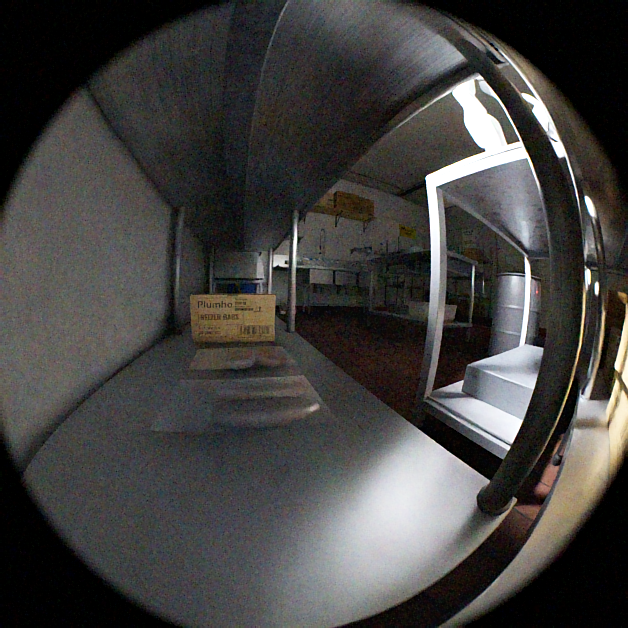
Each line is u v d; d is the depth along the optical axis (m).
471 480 0.167
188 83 0.154
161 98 0.163
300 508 0.164
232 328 0.813
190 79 0.145
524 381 0.397
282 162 0.555
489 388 0.494
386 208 4.693
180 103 0.206
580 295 0.068
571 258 0.071
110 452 0.156
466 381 0.586
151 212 0.581
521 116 0.053
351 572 0.084
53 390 0.146
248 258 2.093
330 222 4.299
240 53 0.109
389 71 0.164
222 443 0.256
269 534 0.126
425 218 5.156
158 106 0.183
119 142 0.224
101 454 0.142
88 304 0.295
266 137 0.414
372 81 0.202
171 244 0.876
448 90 0.151
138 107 0.151
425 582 0.055
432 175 0.494
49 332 0.155
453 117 1.522
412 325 3.226
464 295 4.228
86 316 0.288
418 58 0.107
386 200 4.661
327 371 0.578
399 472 0.212
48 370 0.142
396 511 0.152
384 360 1.443
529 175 0.263
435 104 1.405
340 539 0.124
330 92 0.250
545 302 2.478
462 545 0.082
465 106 0.345
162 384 0.398
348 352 1.629
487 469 0.370
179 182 0.578
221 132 0.360
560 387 0.083
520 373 0.457
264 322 0.857
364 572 0.083
